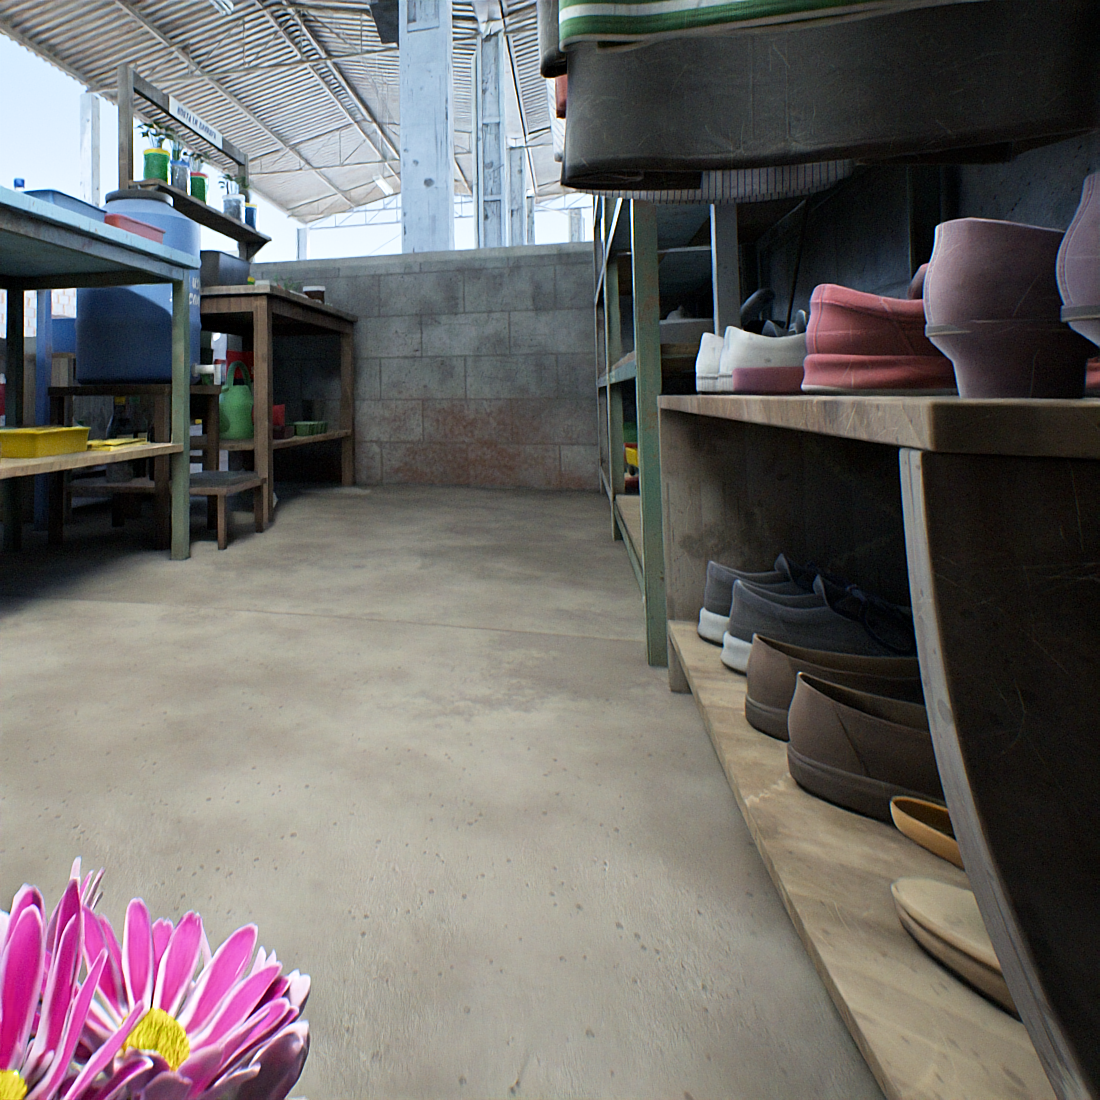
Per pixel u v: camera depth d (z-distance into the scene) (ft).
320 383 12.939
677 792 2.881
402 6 25.305
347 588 5.856
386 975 2.002
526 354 12.017
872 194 4.909
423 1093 1.728
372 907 2.245
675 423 3.867
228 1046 0.718
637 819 2.700
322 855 2.492
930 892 1.779
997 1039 1.594
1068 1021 0.951
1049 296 1.287
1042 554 0.949
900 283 4.534
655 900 2.297
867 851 1.996
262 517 8.254
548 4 2.807
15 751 3.247
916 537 1.000
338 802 2.809
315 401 11.905
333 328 11.496
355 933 2.143
